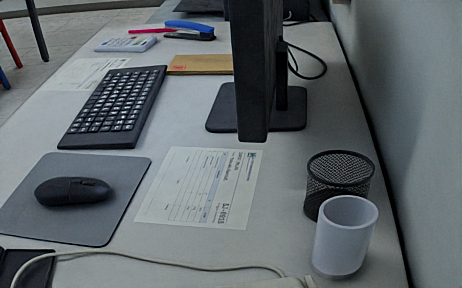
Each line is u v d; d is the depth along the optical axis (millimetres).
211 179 712
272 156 758
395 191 660
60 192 643
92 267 560
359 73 979
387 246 567
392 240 576
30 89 2633
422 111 534
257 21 519
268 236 599
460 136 410
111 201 670
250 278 537
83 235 608
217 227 619
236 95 599
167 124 864
